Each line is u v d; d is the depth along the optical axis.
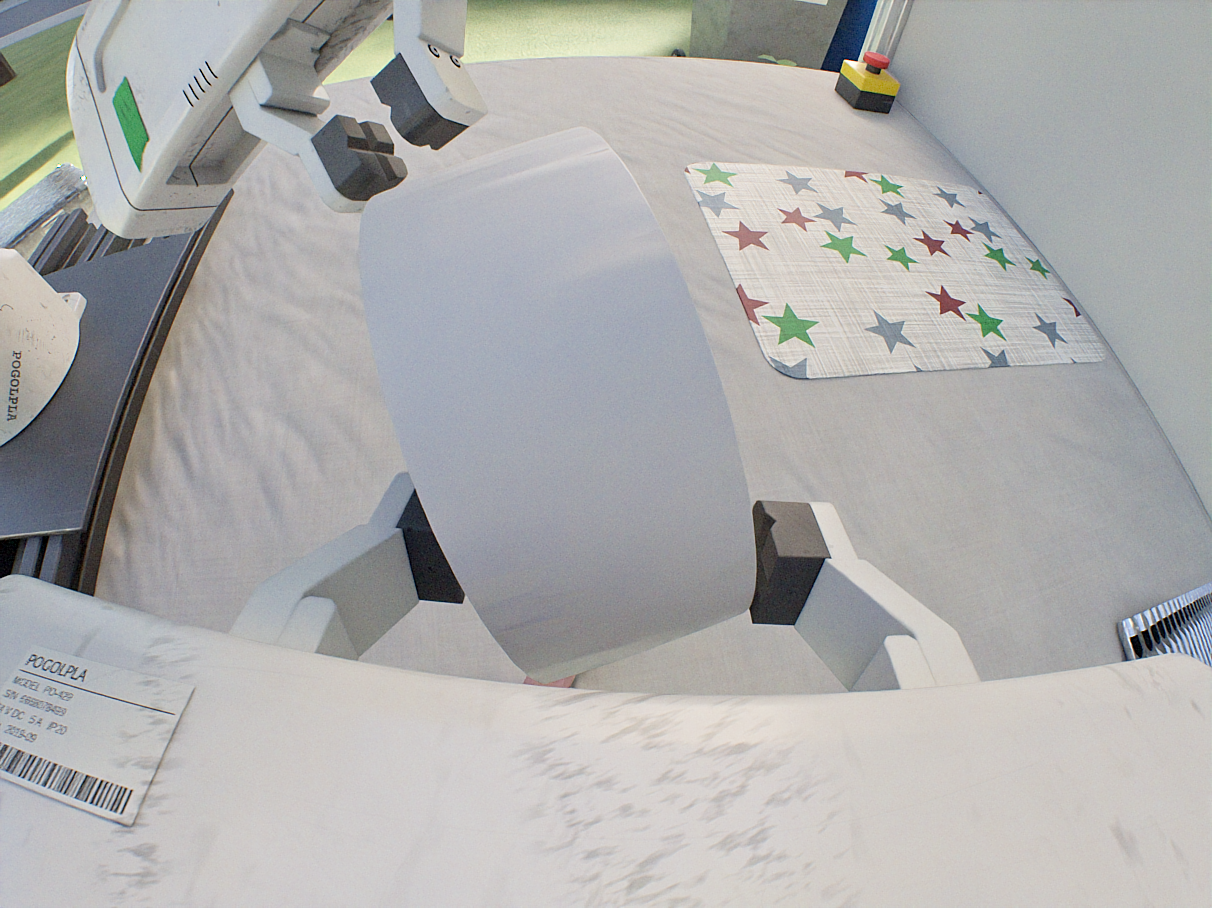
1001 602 0.301
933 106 0.633
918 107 0.665
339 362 0.370
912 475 0.347
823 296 0.431
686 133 0.566
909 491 0.341
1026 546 0.322
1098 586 0.307
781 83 0.683
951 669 0.062
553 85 0.623
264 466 0.323
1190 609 0.291
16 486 0.250
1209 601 0.296
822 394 0.378
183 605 0.271
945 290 0.454
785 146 0.570
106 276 0.355
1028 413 0.385
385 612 0.083
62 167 1.400
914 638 0.067
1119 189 0.391
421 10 0.083
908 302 0.438
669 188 0.500
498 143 0.534
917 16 0.599
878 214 0.509
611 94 0.614
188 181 0.119
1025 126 0.489
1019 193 0.529
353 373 0.365
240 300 0.401
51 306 0.292
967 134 0.587
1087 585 0.307
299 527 0.304
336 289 0.409
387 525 0.081
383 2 0.102
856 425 0.366
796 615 0.091
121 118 0.099
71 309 0.318
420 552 0.084
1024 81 0.467
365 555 0.075
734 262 0.444
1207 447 0.342
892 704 0.051
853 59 1.909
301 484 0.319
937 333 0.421
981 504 0.338
